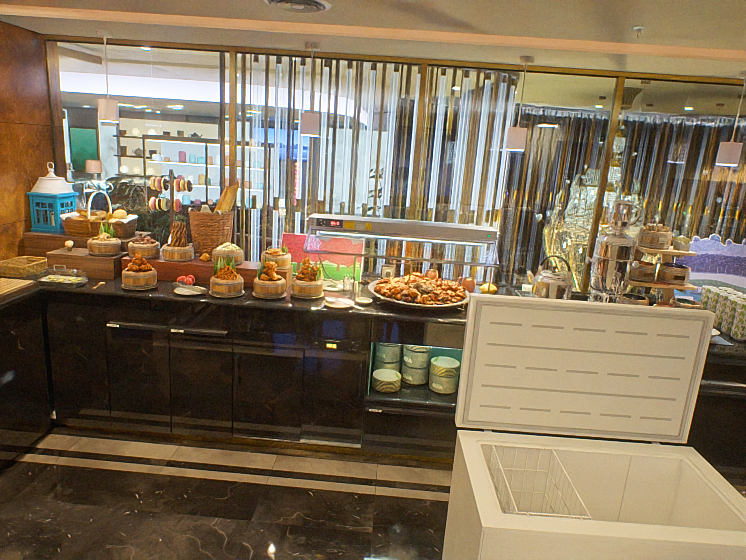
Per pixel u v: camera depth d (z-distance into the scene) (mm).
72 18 2856
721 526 1718
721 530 1569
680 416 2022
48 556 2296
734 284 3546
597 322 1944
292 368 3037
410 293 2984
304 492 2833
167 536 2457
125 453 3062
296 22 2711
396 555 2441
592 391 2006
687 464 1916
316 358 3038
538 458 1948
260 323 2981
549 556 1522
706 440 3006
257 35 2968
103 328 3040
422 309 3028
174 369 3079
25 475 2811
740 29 2246
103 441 3164
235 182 3438
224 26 2824
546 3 2068
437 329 2932
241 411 3122
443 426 3074
